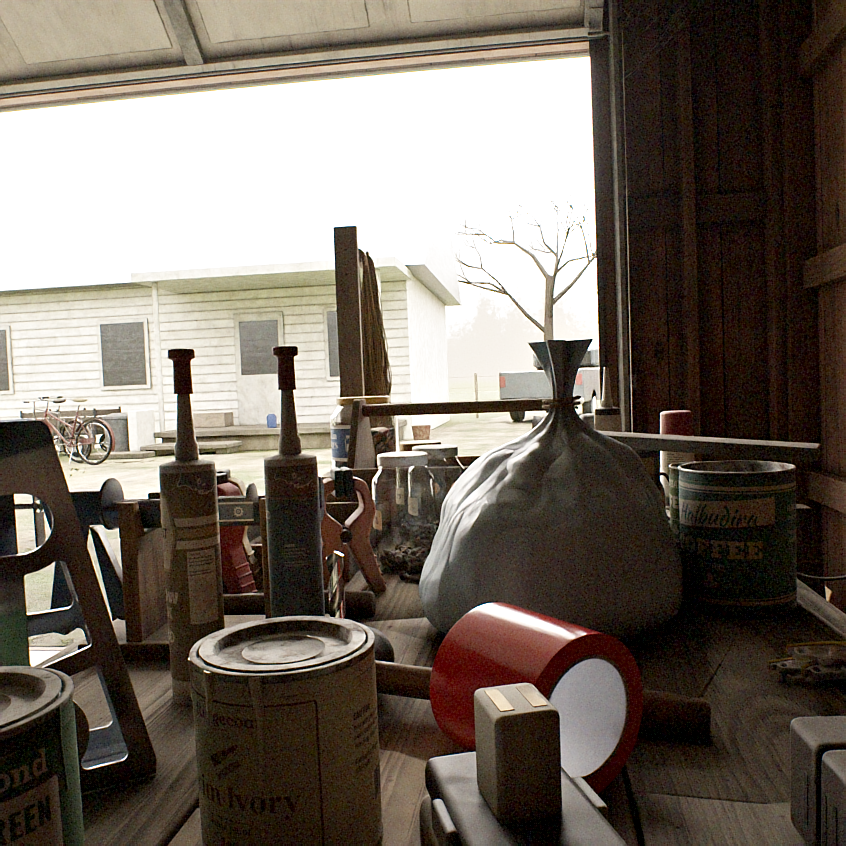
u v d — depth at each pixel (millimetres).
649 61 2682
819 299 2522
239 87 2902
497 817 359
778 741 581
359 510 1056
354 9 2564
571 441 864
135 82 2794
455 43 2616
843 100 2266
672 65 2673
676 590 842
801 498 2575
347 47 2659
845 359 2333
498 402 1599
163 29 2647
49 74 2806
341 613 599
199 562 690
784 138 2528
